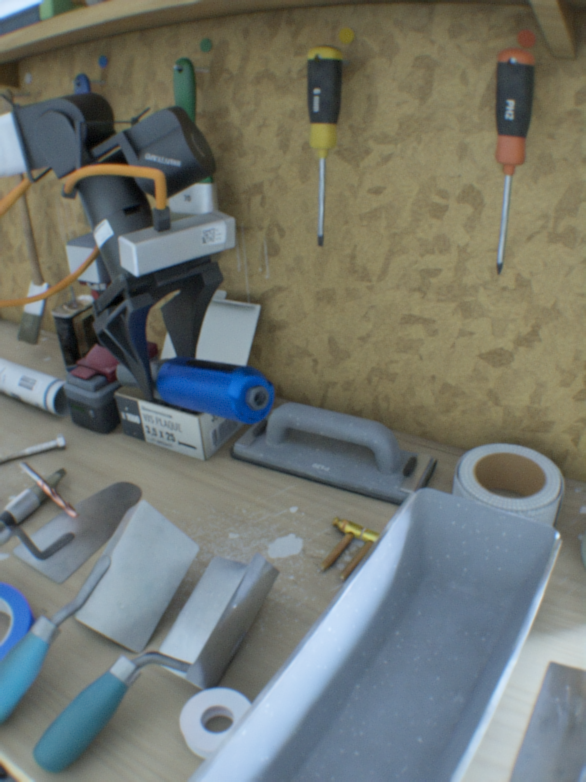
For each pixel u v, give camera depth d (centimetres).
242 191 72.6
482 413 69.3
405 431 76.4
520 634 38.7
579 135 49.9
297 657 38.6
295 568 57.6
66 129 45.0
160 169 47.3
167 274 48.0
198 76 67.8
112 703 40.5
